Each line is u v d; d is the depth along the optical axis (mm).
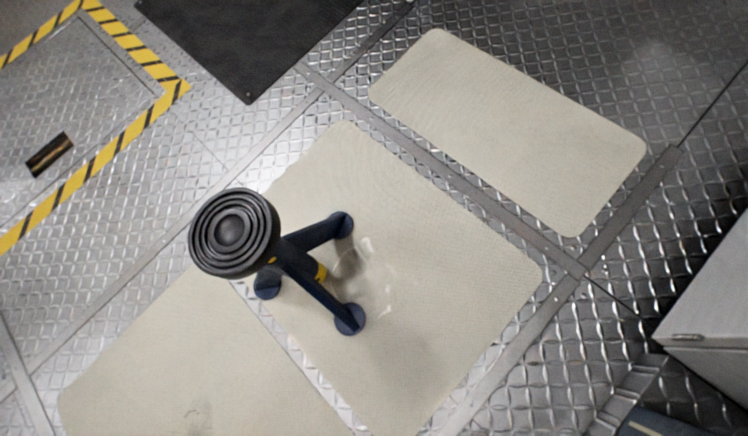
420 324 638
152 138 916
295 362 655
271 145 838
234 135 870
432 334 628
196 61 985
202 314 719
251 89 908
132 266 789
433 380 602
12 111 1054
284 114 864
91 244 833
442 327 629
